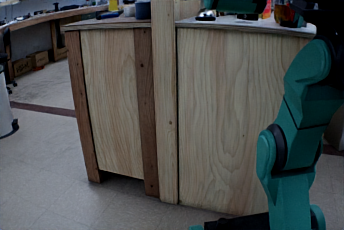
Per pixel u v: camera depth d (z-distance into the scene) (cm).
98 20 131.1
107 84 130.3
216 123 118.0
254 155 118.1
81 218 133.3
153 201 146.5
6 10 373.3
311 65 52.7
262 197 125.5
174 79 115.0
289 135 72.1
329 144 193.4
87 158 154.7
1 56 299.2
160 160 134.6
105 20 127.2
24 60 404.8
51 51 478.8
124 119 135.4
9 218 127.2
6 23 352.7
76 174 168.2
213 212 137.8
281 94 103.4
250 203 129.2
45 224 127.1
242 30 98.5
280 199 78.5
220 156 124.0
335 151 183.9
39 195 147.8
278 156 74.9
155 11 105.1
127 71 123.9
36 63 432.8
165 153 131.9
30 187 153.9
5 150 192.9
